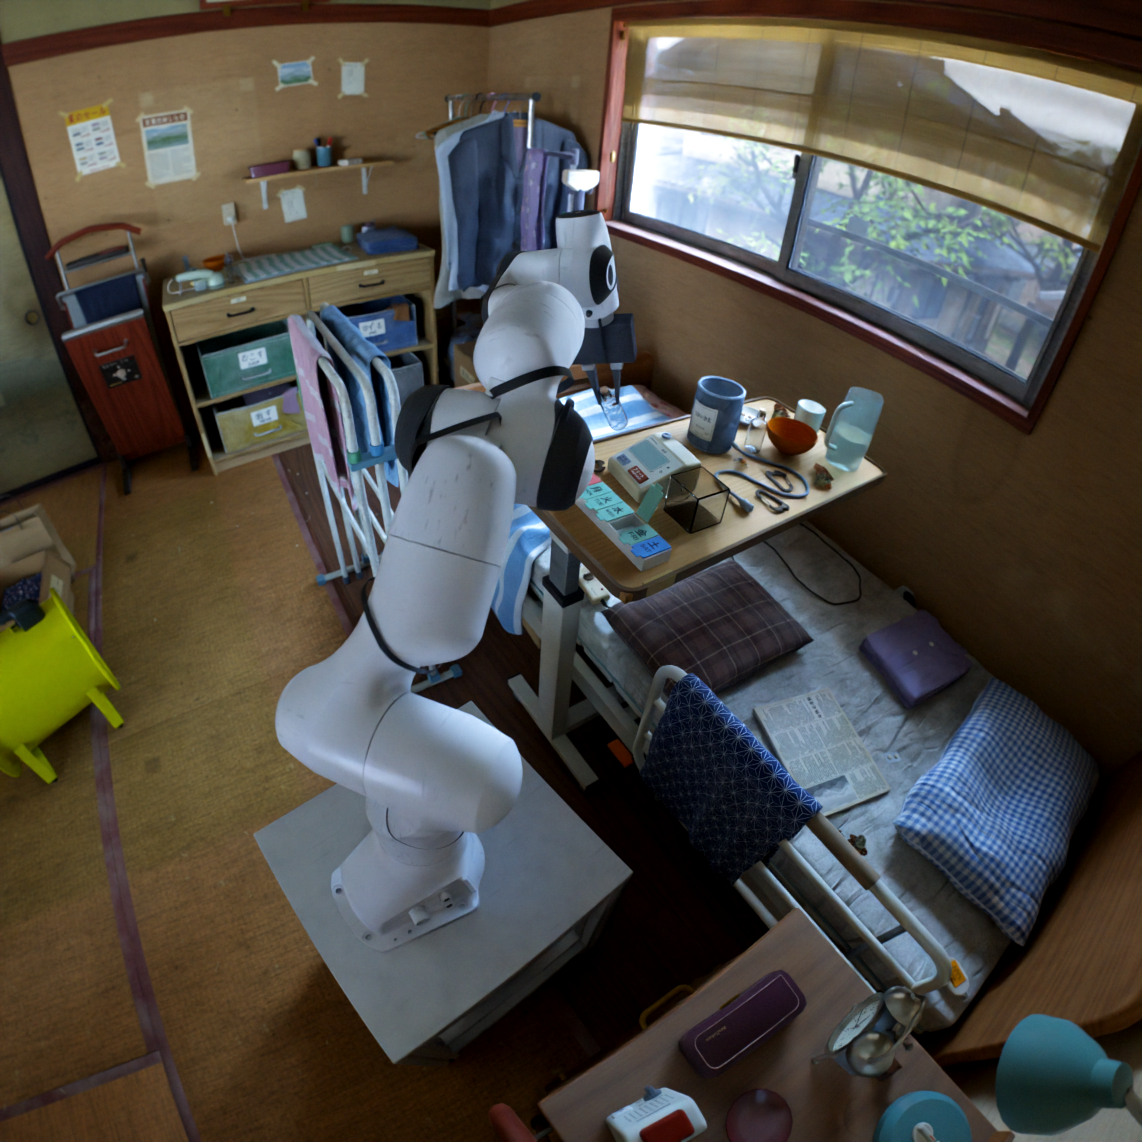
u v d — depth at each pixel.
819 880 0.795
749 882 1.064
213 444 2.374
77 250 1.757
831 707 1.195
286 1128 0.802
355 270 2.141
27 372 1.902
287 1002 0.994
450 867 0.664
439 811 0.474
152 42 1.429
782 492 1.130
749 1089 0.518
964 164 0.997
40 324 1.832
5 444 1.994
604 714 1.370
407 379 2.614
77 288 1.712
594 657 1.388
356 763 0.483
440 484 0.488
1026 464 1.141
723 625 1.238
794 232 1.499
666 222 1.934
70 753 1.321
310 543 2.046
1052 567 1.157
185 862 1.177
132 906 1.068
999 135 0.891
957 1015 0.730
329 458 1.259
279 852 0.741
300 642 1.717
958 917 0.859
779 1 1.093
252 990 0.997
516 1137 0.376
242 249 2.204
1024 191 0.913
